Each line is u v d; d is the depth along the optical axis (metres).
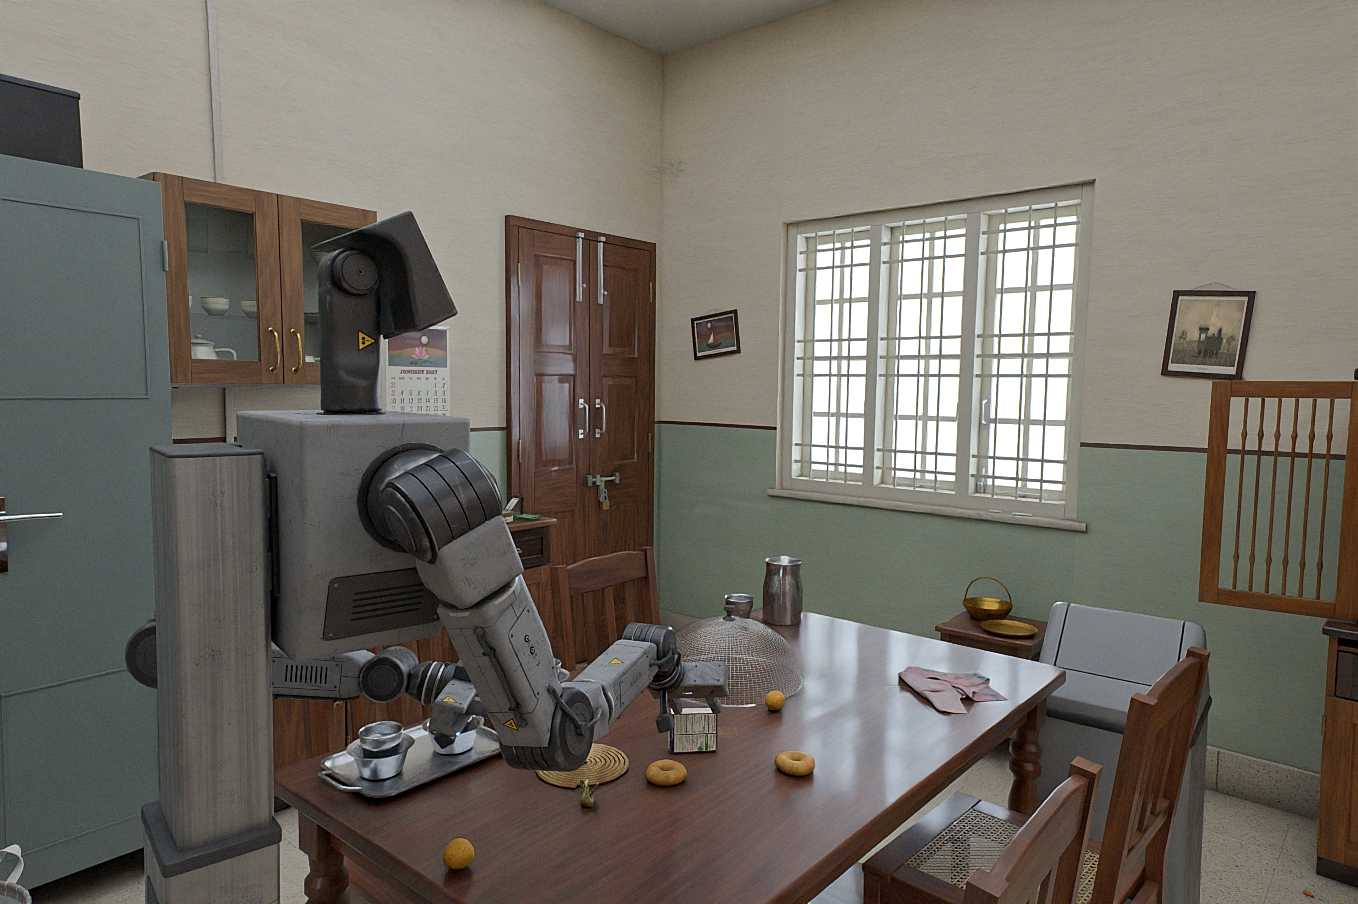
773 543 4.289
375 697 1.246
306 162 3.184
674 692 1.412
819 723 1.695
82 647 2.310
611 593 2.483
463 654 0.962
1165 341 3.128
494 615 0.927
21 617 2.209
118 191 2.306
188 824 0.935
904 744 1.604
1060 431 3.524
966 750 1.594
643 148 4.512
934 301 3.839
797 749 1.574
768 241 4.209
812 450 4.293
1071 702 2.147
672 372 4.660
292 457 0.925
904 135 3.726
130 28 2.751
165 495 0.923
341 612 0.957
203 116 2.918
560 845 1.243
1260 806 3.004
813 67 3.997
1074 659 2.203
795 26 4.048
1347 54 2.771
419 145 3.526
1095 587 3.326
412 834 1.270
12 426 2.169
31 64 2.572
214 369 2.714
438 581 0.913
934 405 3.865
